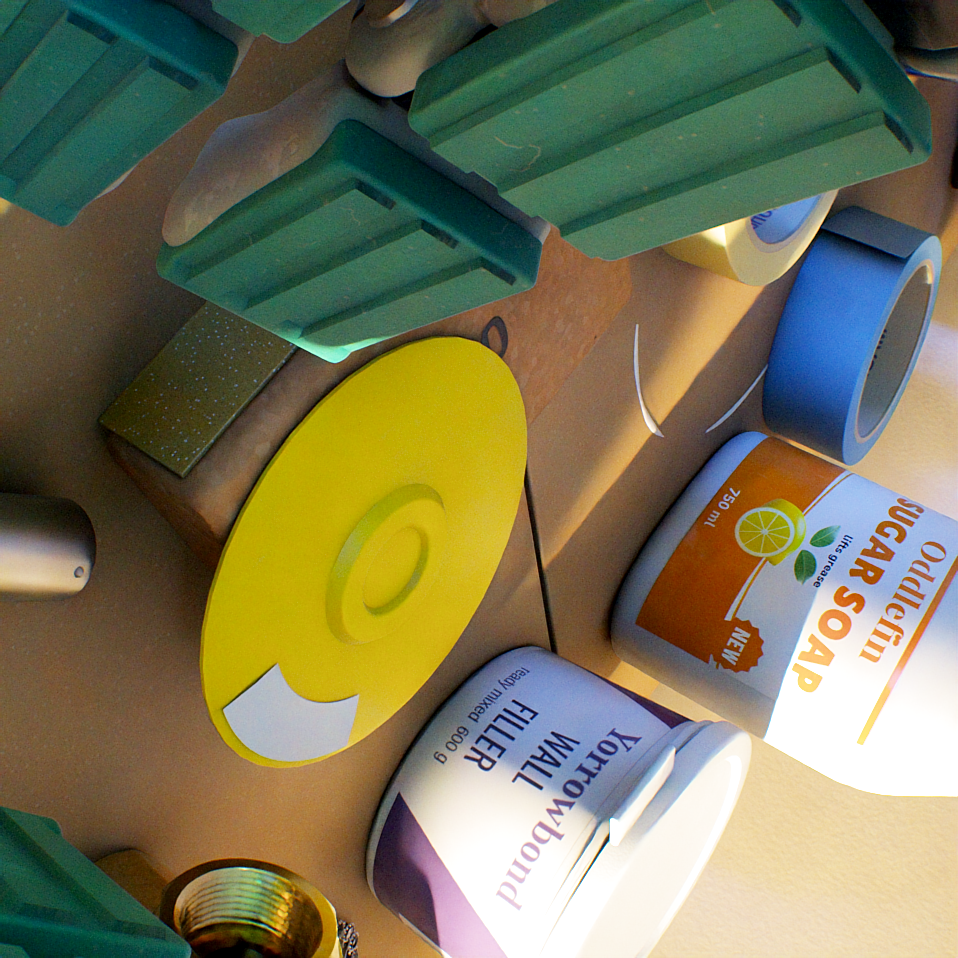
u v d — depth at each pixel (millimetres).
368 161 67
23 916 51
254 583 169
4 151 69
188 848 237
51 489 166
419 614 215
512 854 277
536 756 289
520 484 226
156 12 58
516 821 280
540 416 284
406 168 69
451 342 185
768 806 454
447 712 304
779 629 349
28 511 149
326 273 79
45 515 151
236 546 163
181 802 228
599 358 297
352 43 69
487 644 316
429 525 199
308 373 164
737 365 386
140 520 185
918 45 53
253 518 163
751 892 431
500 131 59
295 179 69
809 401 408
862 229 399
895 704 327
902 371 458
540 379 218
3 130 67
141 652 199
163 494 165
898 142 52
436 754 298
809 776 459
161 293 168
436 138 61
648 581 372
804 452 401
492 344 199
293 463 165
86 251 153
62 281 152
